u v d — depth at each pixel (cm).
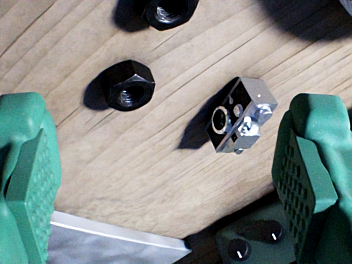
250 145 36.8
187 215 52.3
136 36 27.1
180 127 37.3
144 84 28.2
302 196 10.2
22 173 8.9
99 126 32.6
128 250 49.1
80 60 26.5
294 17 31.9
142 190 43.1
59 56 25.3
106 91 28.3
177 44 29.3
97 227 43.1
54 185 11.4
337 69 40.1
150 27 27.0
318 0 31.3
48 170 10.5
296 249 10.6
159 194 45.2
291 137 11.8
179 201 48.4
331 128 11.3
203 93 34.9
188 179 45.2
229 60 32.9
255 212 55.4
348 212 9.4
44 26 22.9
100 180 38.5
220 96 36.2
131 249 49.2
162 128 36.3
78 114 30.4
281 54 34.9
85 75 27.7
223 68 33.4
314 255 10.4
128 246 48.1
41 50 24.2
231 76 34.6
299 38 34.2
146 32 27.2
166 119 35.6
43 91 27.0
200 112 36.8
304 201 10.2
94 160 35.7
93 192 39.6
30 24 22.2
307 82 39.8
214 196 51.1
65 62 26.0
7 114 9.7
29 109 9.9
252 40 32.2
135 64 28.2
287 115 12.1
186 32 28.7
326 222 9.7
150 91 29.0
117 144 35.4
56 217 38.2
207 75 33.3
